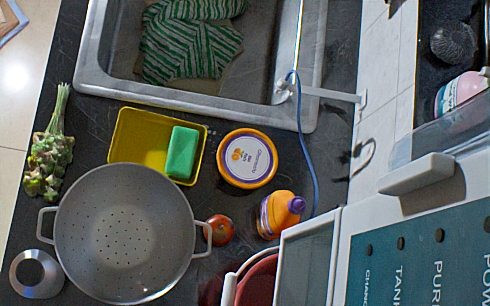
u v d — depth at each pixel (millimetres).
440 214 372
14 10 2248
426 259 379
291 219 1064
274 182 1241
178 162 1227
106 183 1187
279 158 1254
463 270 335
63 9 1336
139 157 1249
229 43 1488
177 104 1278
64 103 1261
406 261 405
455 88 907
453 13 1012
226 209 1225
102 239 1195
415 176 386
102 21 1327
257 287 1184
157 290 1111
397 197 442
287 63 1362
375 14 1258
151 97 1282
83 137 1261
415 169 386
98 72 1296
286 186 1239
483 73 811
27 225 1213
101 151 1254
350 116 1279
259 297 1179
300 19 1334
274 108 1280
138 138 1259
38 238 1096
